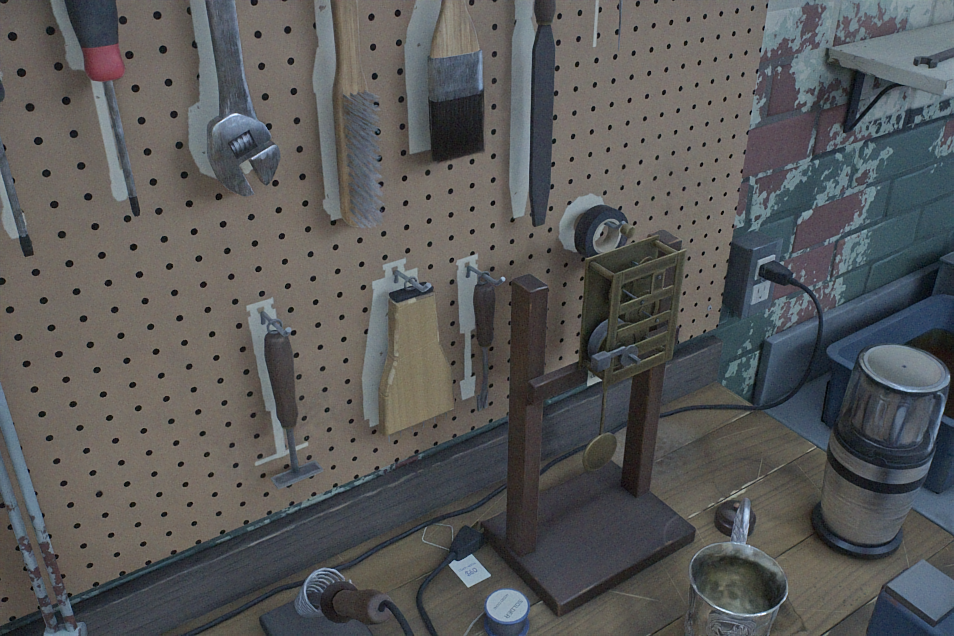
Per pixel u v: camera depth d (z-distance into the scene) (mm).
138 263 750
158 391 813
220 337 826
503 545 1026
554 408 1162
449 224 919
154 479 852
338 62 736
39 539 754
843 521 1023
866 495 985
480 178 916
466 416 1058
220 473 893
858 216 1404
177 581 924
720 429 1238
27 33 629
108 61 622
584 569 994
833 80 1217
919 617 852
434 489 1085
